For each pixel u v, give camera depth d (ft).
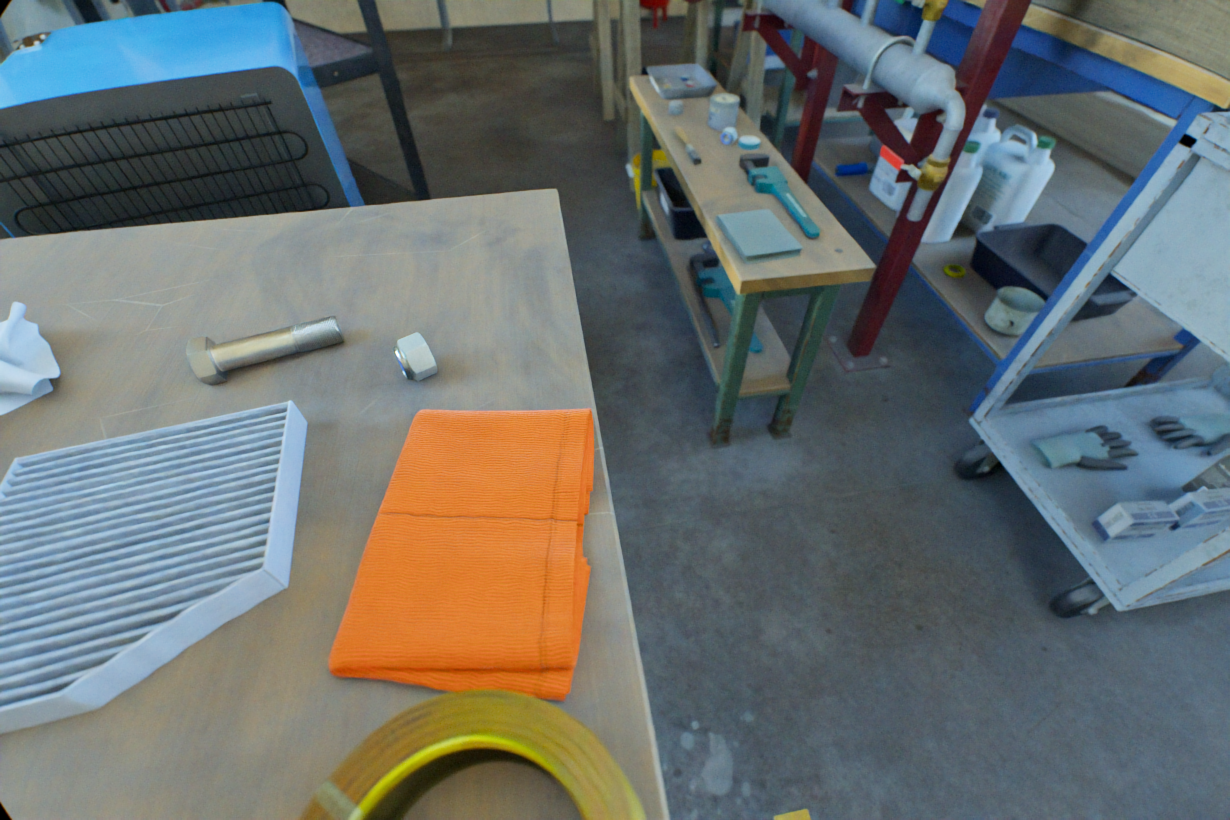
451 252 2.062
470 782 0.932
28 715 0.953
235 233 2.175
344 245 2.105
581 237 6.897
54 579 1.089
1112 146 8.260
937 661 3.440
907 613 3.649
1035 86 4.363
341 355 1.674
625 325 5.712
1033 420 4.003
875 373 5.211
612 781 0.784
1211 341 2.558
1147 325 4.672
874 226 5.900
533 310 1.817
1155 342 4.521
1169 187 2.595
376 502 1.316
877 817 2.906
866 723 3.208
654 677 3.393
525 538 1.209
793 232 3.503
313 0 13.123
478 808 0.907
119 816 0.900
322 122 2.960
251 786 0.930
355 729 0.987
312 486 1.348
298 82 2.477
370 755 0.807
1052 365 4.375
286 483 1.272
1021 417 4.023
